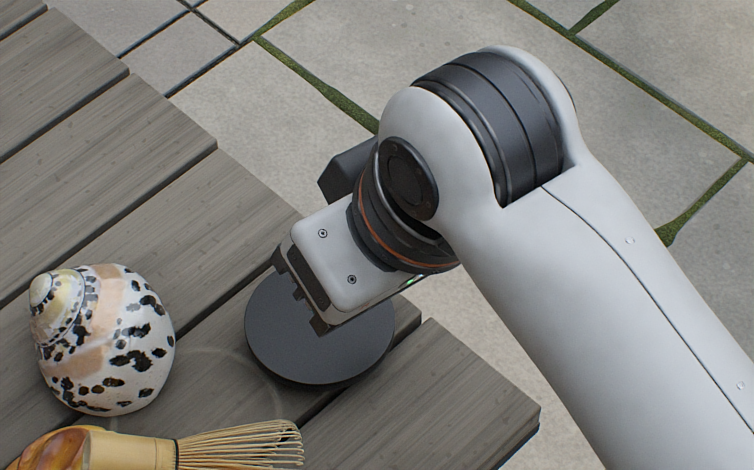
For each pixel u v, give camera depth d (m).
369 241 0.624
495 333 1.573
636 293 0.518
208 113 1.769
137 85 0.946
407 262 0.620
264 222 0.876
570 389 0.530
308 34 1.852
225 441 0.714
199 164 0.904
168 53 1.832
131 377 0.771
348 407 0.797
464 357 0.817
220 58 1.832
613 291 0.518
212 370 0.812
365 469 0.773
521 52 0.557
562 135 0.553
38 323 0.771
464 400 0.800
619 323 0.515
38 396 0.801
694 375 0.509
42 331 0.772
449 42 1.843
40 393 0.802
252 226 0.874
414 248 0.604
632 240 0.530
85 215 0.880
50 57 0.963
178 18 1.877
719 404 0.506
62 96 0.941
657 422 0.508
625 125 1.757
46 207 0.884
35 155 0.910
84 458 0.712
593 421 0.526
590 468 1.471
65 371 0.771
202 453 0.743
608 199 0.542
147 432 0.787
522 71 0.549
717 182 1.702
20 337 0.825
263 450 0.712
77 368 0.767
